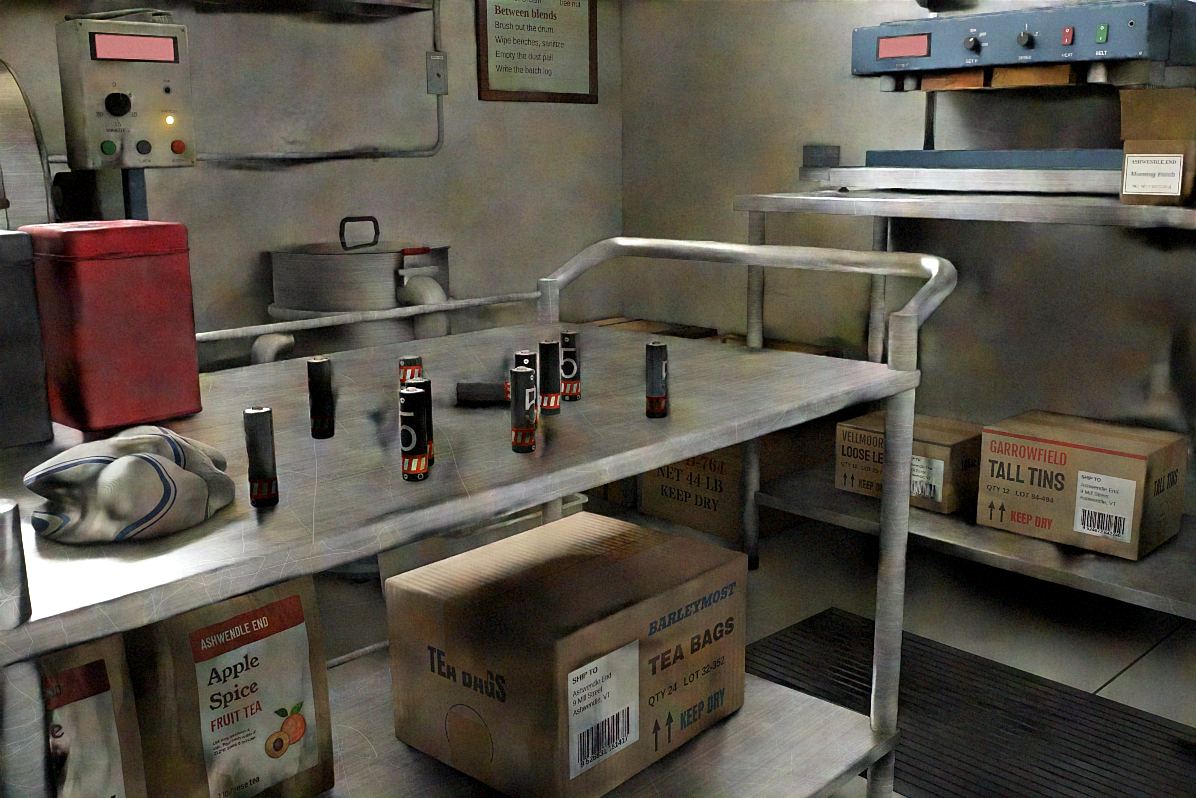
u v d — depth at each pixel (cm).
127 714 76.0
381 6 279.6
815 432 308.9
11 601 42.2
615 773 89.3
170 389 76.4
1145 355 256.9
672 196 354.3
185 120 195.0
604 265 369.4
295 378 90.3
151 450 54.7
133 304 73.7
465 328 334.3
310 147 291.0
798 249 106.8
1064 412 273.1
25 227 74.3
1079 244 264.0
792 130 317.8
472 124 325.0
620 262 374.2
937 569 276.3
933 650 229.9
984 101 275.5
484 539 242.0
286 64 283.0
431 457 64.0
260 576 49.9
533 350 102.2
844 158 306.9
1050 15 226.6
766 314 334.7
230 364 284.8
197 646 79.3
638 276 370.4
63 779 73.2
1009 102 270.9
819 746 96.1
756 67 323.3
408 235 315.7
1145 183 200.2
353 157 298.2
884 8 291.0
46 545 51.4
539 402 80.6
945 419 273.5
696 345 104.1
